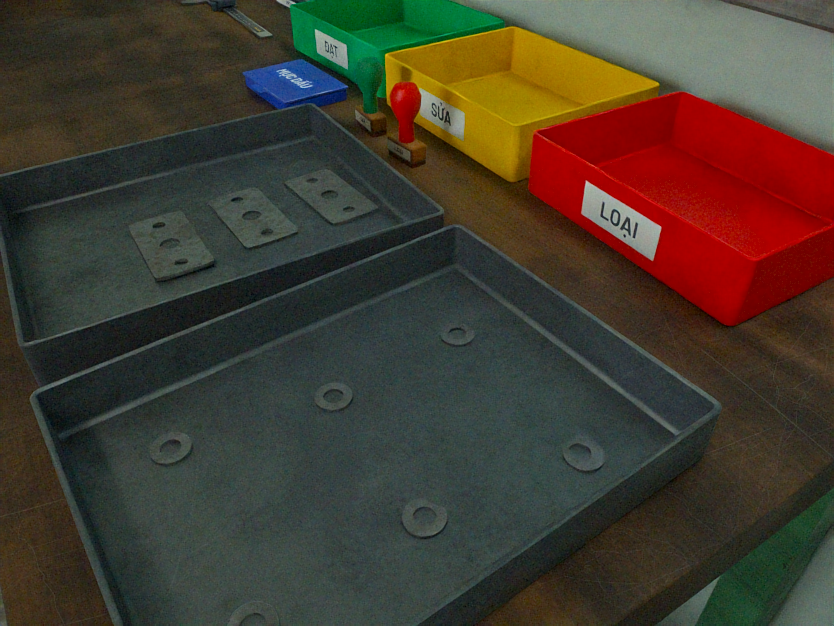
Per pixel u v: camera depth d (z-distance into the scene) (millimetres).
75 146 614
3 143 623
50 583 284
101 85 732
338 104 680
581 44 706
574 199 491
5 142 624
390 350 390
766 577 630
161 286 440
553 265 460
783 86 539
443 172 565
